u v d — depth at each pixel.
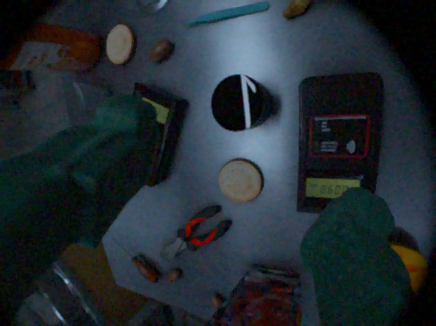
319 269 0.063
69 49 0.298
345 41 0.193
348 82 0.183
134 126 0.057
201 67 0.277
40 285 1.037
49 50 0.274
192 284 0.416
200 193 0.340
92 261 0.856
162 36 0.288
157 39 0.294
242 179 0.289
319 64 0.213
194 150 0.321
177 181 0.355
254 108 0.215
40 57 0.276
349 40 0.191
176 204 0.372
